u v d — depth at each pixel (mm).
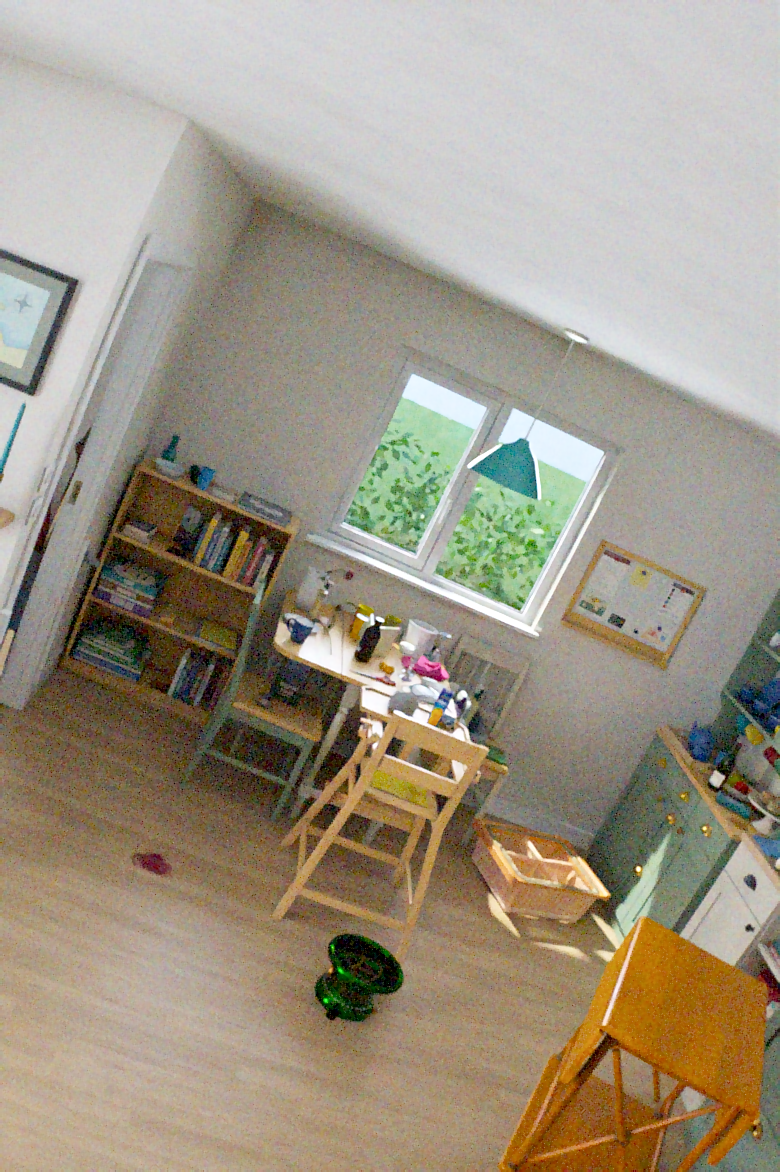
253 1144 2456
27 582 4543
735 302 1737
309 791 4214
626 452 4709
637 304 2374
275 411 4600
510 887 4284
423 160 1789
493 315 4499
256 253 4380
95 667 4605
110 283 2614
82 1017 2626
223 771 4399
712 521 4824
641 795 4864
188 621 4752
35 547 4590
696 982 2819
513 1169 2590
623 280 2120
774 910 3446
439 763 4140
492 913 4244
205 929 3279
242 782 4383
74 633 4541
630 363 4145
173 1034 2732
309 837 4189
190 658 4913
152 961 2998
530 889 4272
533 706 5085
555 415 4732
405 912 3951
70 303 2625
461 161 1648
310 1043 2959
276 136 2237
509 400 4703
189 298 3878
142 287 4405
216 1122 2477
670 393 4629
